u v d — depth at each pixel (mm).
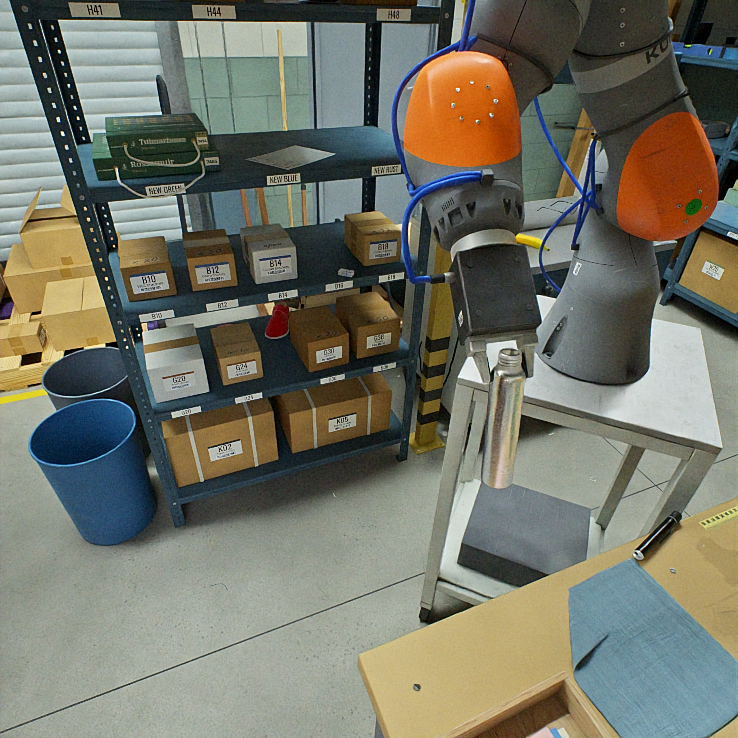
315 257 1628
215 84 3019
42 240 2594
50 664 1439
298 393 1896
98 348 1964
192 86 2980
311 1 1134
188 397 1584
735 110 3170
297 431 1865
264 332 1894
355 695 1395
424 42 3423
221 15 1040
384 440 1993
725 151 2686
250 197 3296
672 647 634
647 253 963
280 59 2951
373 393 1907
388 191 3931
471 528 1460
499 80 528
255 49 2997
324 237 1761
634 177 801
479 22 591
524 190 4299
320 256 1635
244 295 1415
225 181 1224
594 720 533
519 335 521
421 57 3470
